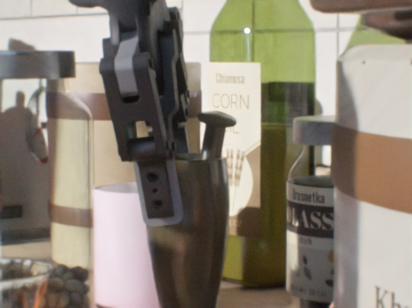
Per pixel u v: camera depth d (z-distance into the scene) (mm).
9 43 1249
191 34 1087
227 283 840
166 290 647
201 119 650
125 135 592
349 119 304
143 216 630
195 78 902
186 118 678
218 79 828
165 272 645
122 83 572
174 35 616
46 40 1177
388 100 278
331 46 922
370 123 288
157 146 589
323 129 691
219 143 653
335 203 328
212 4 1053
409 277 272
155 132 585
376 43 879
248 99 808
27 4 1362
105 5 592
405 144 270
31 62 585
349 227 306
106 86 574
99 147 870
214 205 640
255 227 813
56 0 1302
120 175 871
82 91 871
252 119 807
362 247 295
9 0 1402
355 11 267
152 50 596
